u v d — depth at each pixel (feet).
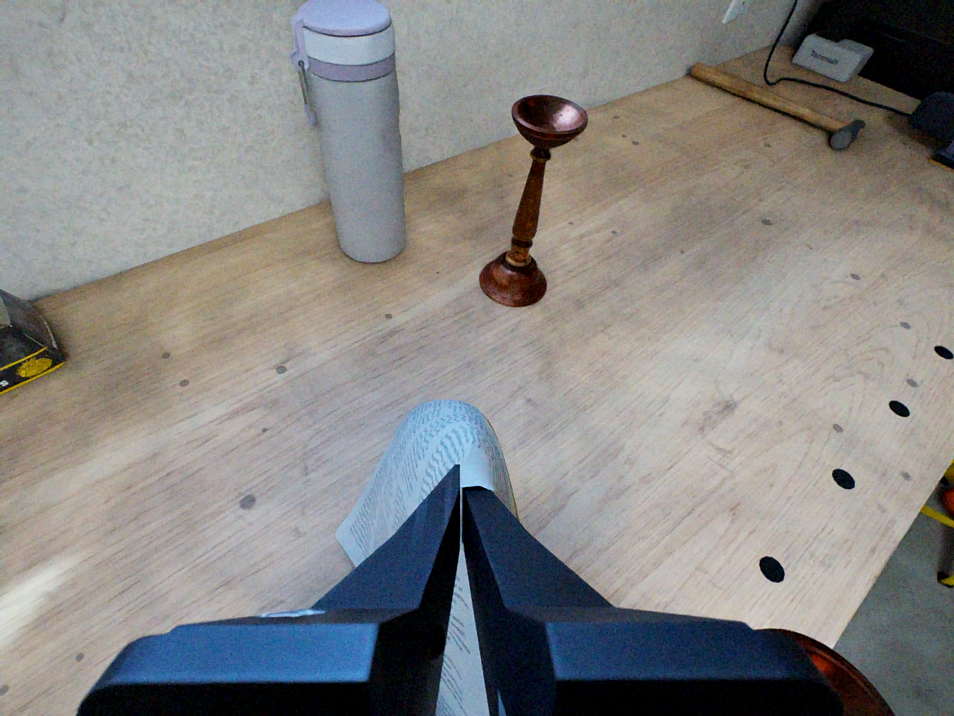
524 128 1.094
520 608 0.210
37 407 1.204
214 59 1.290
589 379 1.385
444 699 0.554
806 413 1.367
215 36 1.256
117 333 1.362
